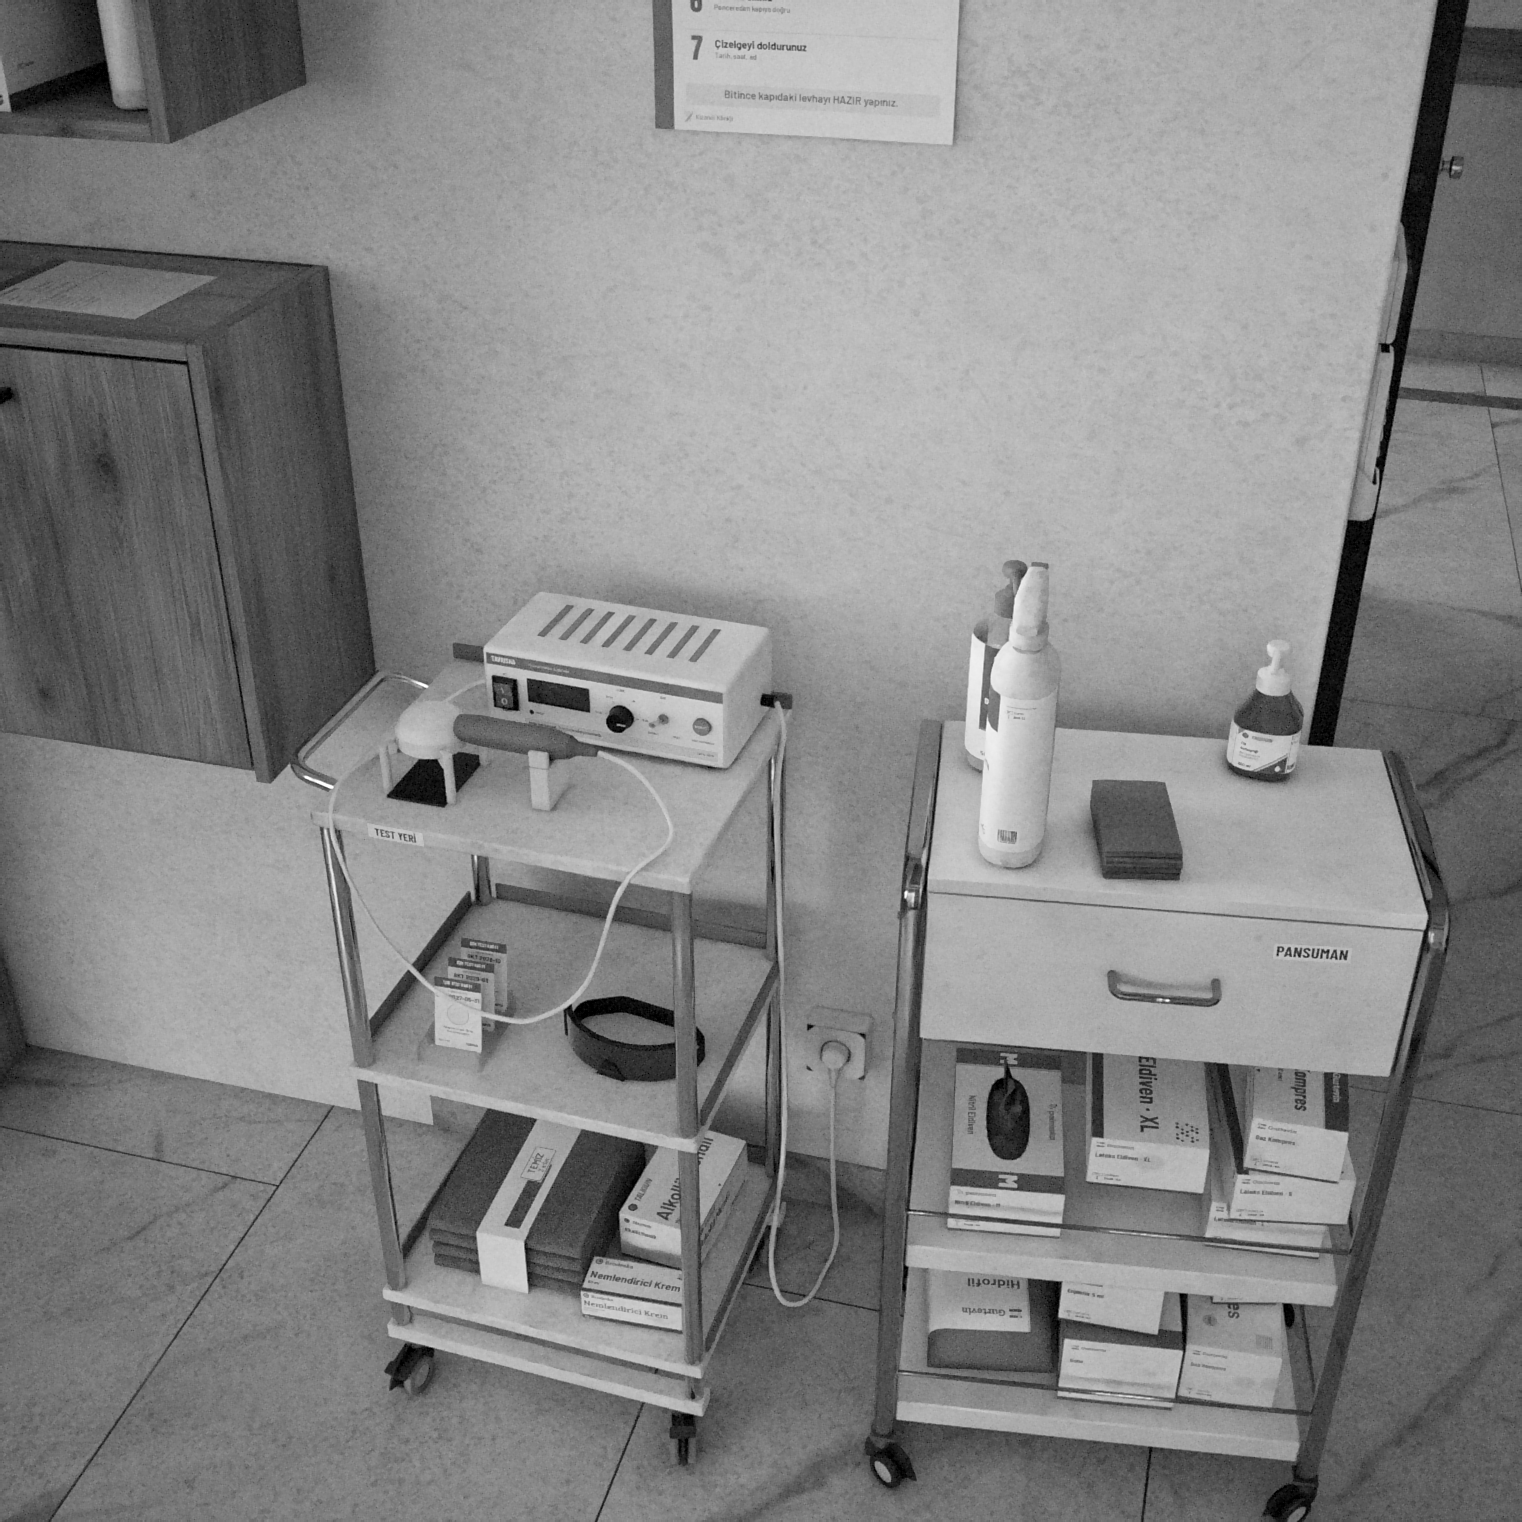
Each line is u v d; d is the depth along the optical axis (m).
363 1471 2.156
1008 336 1.854
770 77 1.781
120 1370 2.279
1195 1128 1.904
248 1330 2.335
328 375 2.044
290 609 2.035
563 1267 2.159
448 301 1.995
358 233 1.981
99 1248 2.451
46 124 1.708
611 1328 2.144
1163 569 1.937
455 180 1.922
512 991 2.123
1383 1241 2.470
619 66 1.817
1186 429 1.855
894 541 2.002
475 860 2.229
